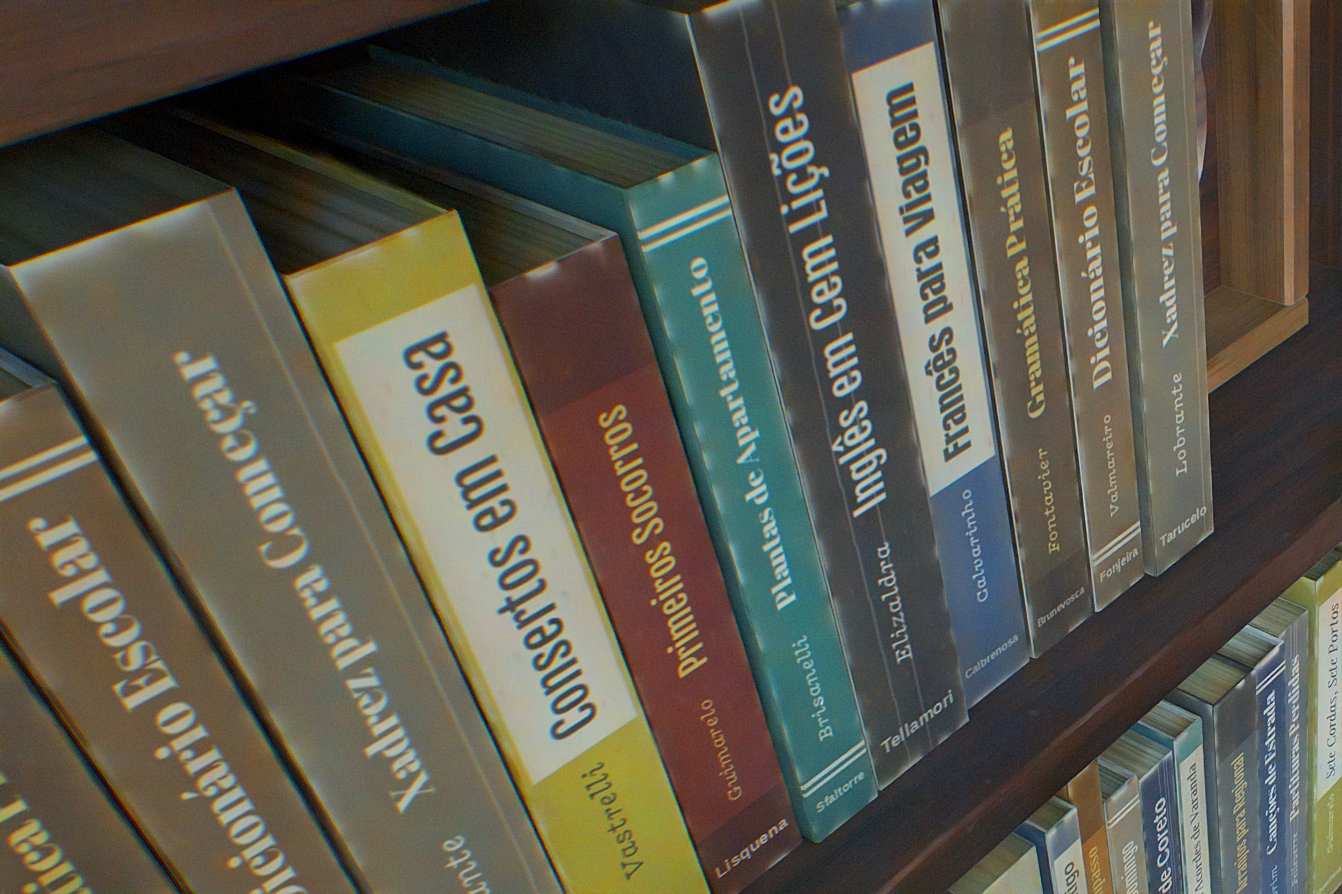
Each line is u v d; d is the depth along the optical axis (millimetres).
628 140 362
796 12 351
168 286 266
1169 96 467
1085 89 441
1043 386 477
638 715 388
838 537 424
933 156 406
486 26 380
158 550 289
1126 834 625
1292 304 693
